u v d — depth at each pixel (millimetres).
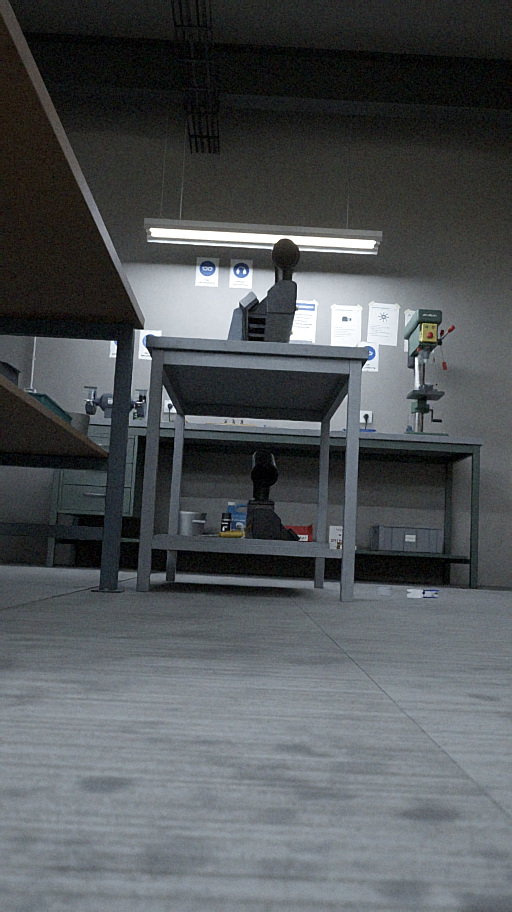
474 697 908
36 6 5063
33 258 2106
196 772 545
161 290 5838
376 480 5709
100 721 687
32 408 1723
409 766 590
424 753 632
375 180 5962
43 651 1107
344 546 2724
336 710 791
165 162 5949
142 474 5286
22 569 4198
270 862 393
